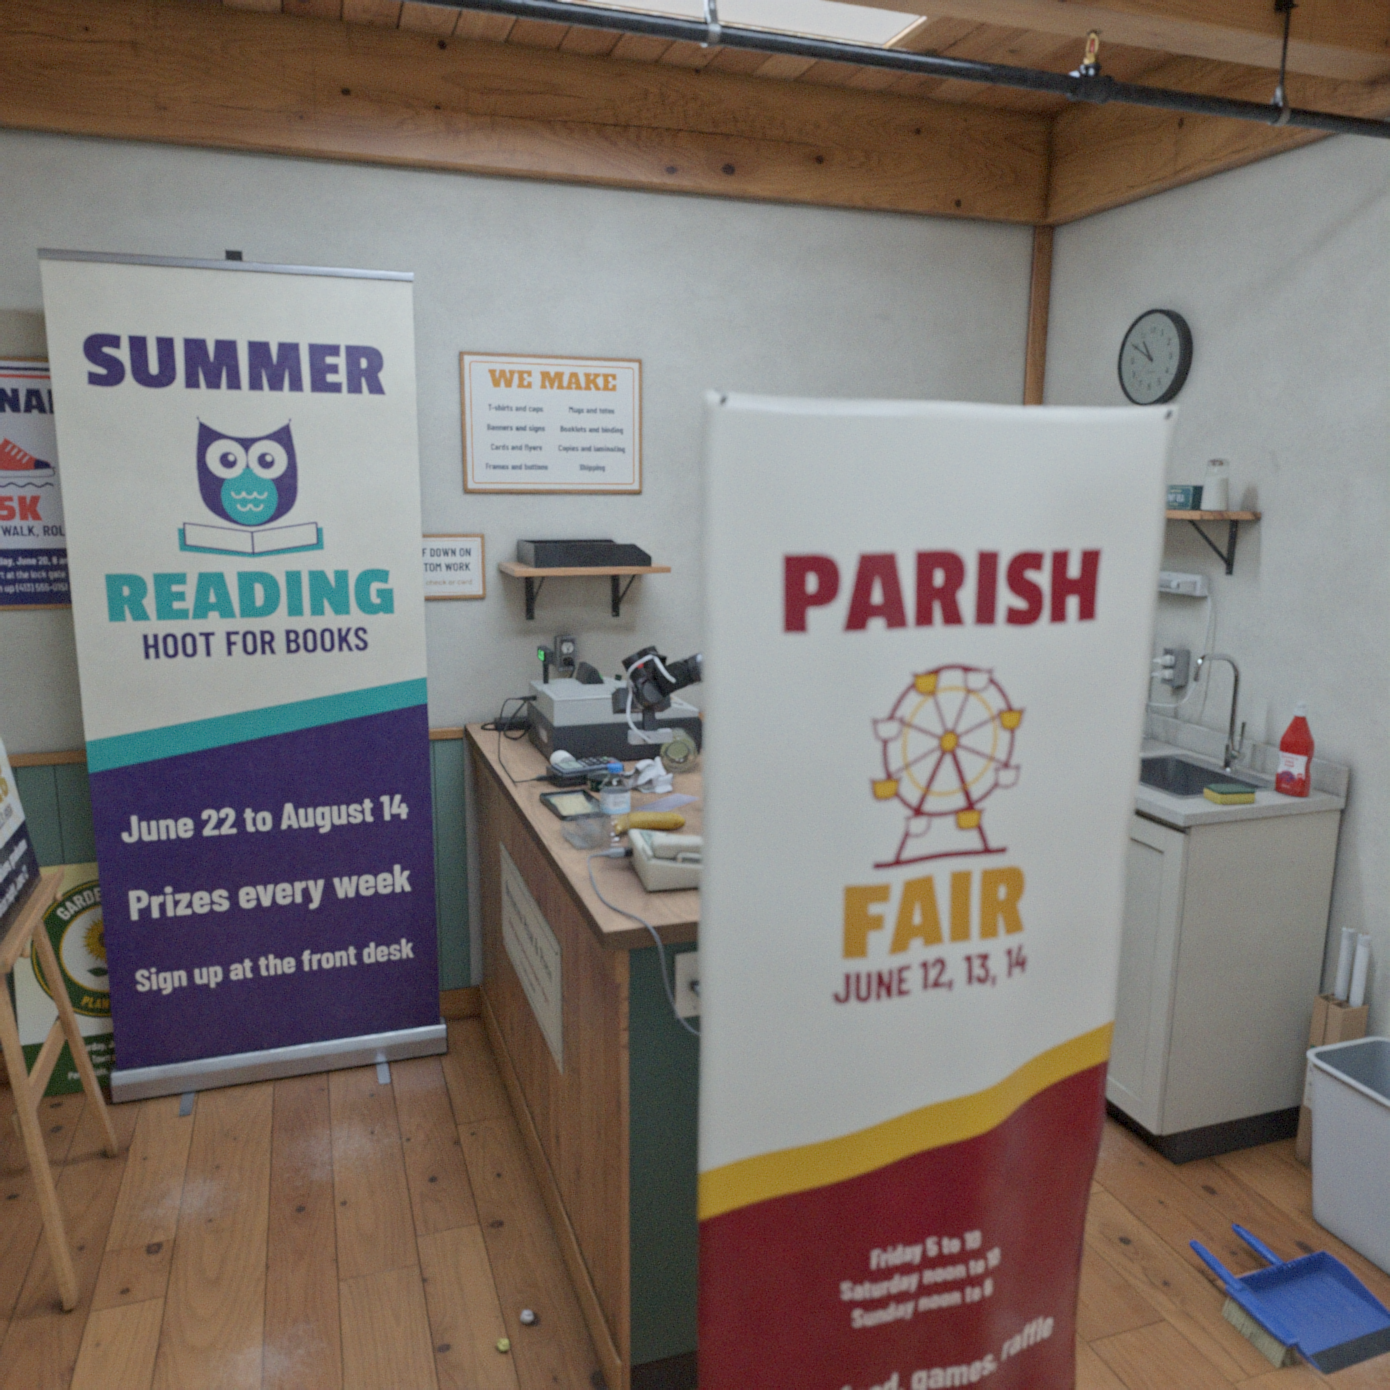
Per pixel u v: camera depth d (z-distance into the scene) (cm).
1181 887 260.6
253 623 291.2
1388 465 257.6
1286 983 277.0
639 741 236.6
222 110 278.5
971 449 126.5
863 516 123.2
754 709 125.1
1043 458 129.9
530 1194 262.7
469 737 324.1
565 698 281.2
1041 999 146.3
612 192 319.2
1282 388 284.0
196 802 294.1
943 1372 149.0
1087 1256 243.3
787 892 130.5
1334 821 272.3
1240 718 302.7
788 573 123.3
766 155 324.6
